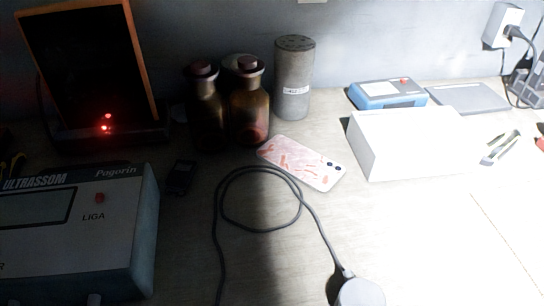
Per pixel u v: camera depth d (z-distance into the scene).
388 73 0.731
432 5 0.629
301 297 0.361
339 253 0.404
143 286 0.332
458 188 0.487
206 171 0.513
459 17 0.657
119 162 0.456
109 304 0.349
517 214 0.441
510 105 0.653
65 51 0.443
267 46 0.634
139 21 0.554
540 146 0.558
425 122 0.519
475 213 0.450
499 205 0.455
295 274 0.382
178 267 0.388
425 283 0.371
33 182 0.391
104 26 0.431
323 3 0.592
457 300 0.353
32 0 0.488
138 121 0.552
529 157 0.543
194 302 0.355
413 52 0.702
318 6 0.595
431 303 0.352
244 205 0.461
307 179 0.491
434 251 0.404
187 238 0.419
